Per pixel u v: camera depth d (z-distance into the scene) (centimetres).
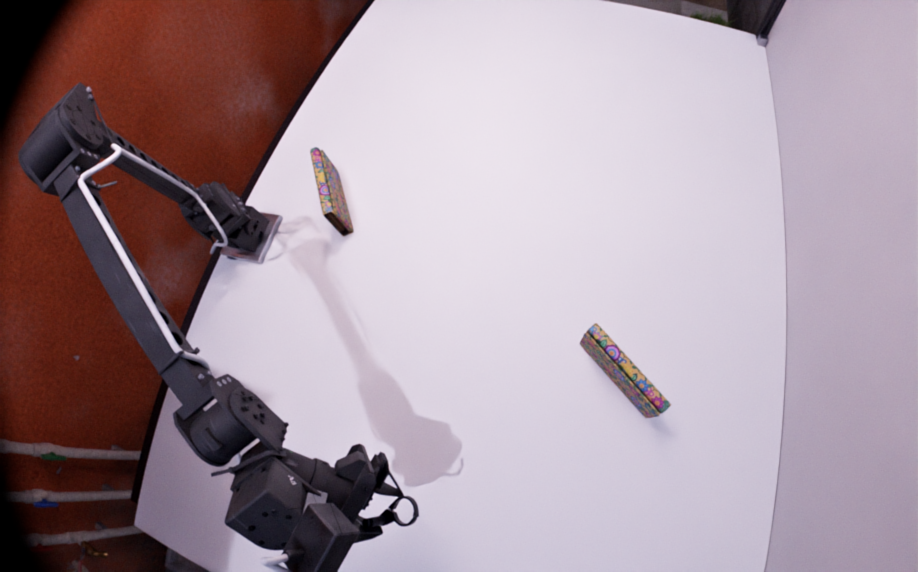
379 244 81.7
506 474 67.5
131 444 113.3
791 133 85.1
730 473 67.2
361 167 88.2
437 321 76.3
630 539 63.8
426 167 88.0
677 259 80.7
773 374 72.9
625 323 76.3
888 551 37.1
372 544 63.2
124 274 30.7
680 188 86.4
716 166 88.6
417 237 82.2
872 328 51.1
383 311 76.9
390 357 74.0
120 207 97.0
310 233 82.7
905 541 35.1
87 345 92.8
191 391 33.1
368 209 84.5
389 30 105.1
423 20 106.3
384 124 92.4
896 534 36.9
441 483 66.9
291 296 77.9
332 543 29.5
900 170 48.2
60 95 65.1
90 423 95.2
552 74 97.8
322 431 69.4
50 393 79.6
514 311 77.0
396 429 69.8
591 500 66.0
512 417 70.6
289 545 30.5
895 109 49.2
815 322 66.4
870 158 55.7
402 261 80.4
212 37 110.2
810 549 51.8
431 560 62.6
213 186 63.4
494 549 63.4
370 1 111.4
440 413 70.8
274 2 131.0
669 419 70.4
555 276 79.4
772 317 76.7
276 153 90.3
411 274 79.5
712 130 92.2
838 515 48.4
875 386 48.1
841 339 58.1
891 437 42.8
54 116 25.4
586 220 83.5
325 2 159.7
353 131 91.9
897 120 48.8
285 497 32.4
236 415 33.6
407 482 66.8
